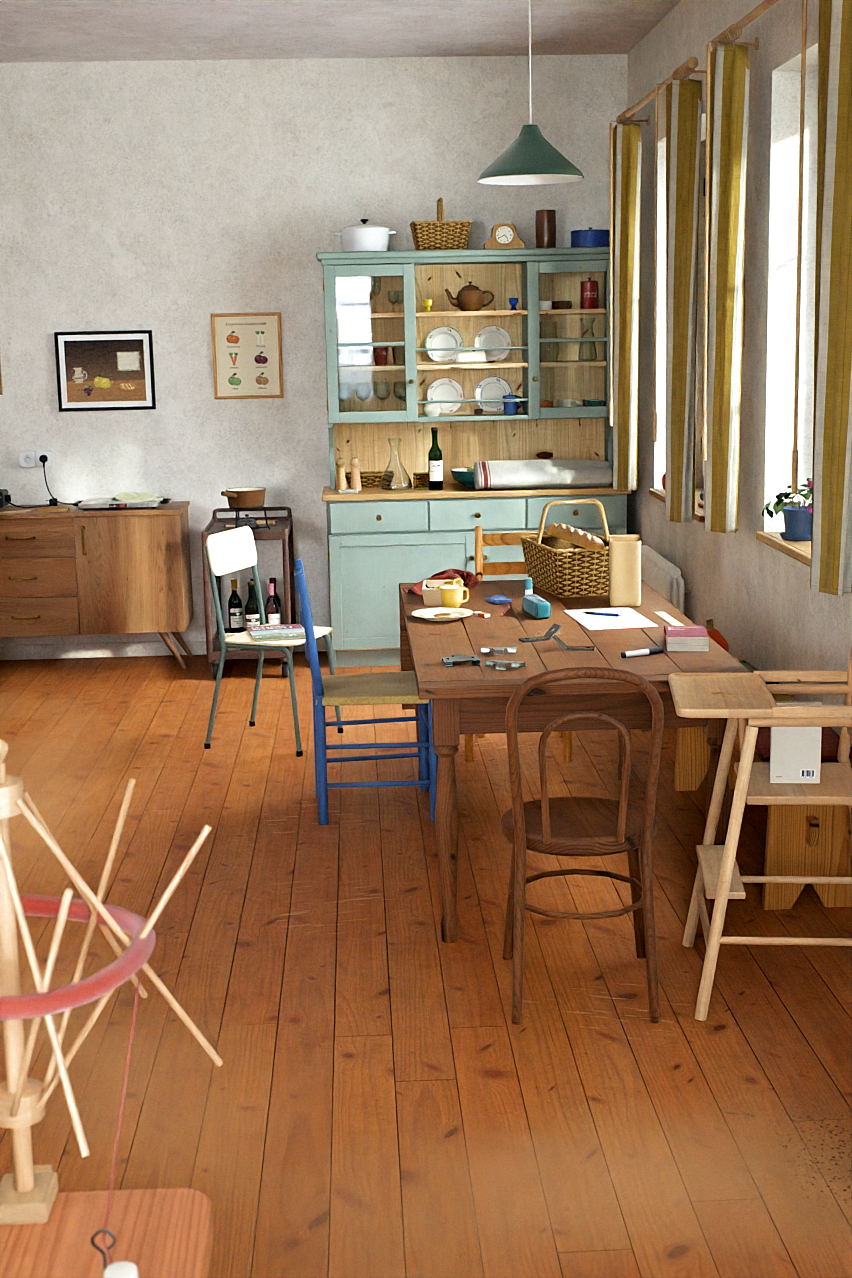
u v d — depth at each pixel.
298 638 6.542
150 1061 3.795
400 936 4.546
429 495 8.016
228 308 8.301
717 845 4.278
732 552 6.183
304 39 7.568
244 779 6.179
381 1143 3.390
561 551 5.553
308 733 6.869
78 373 8.313
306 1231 3.064
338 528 8.035
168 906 4.823
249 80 8.103
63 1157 3.359
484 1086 3.635
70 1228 1.613
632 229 7.552
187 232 8.223
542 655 4.634
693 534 6.892
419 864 5.155
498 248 8.024
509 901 4.308
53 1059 1.656
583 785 6.004
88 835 5.525
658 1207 3.122
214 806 5.835
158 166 8.158
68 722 7.153
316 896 4.882
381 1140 3.403
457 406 8.370
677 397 6.404
